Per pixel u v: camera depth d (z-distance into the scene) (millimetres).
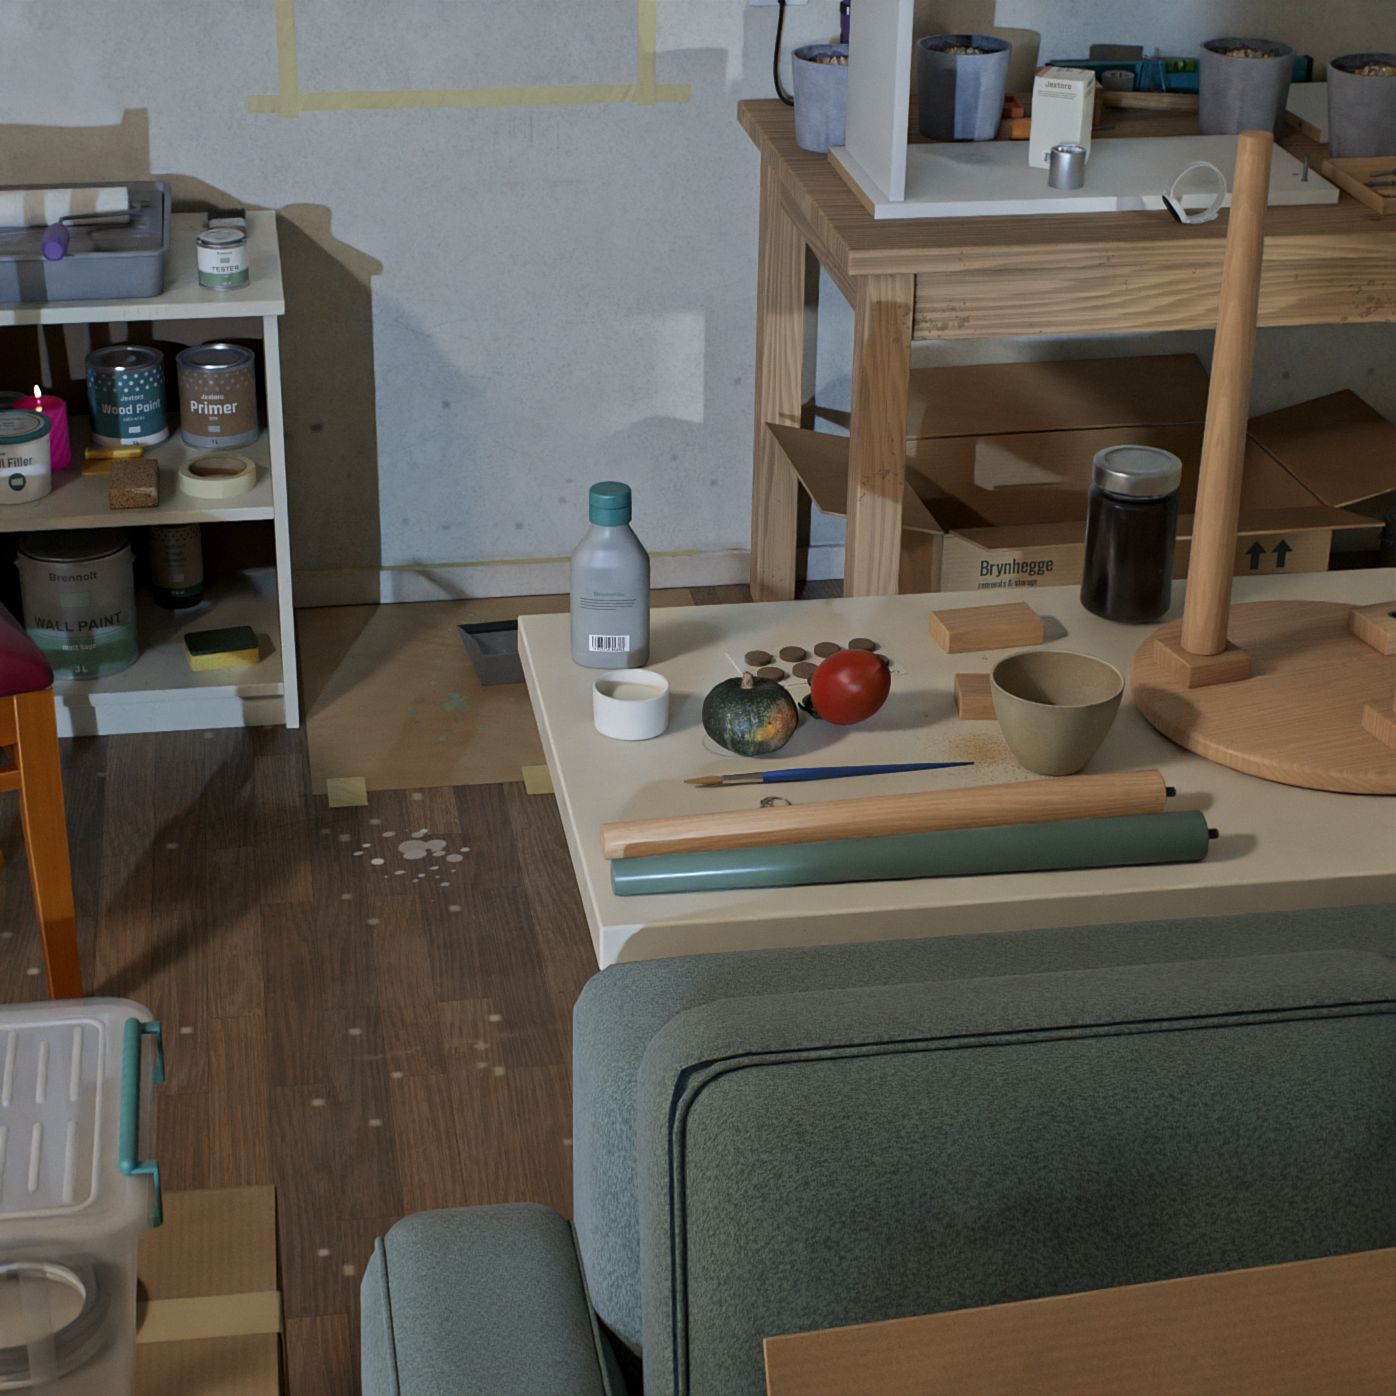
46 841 2999
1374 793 2033
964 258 3284
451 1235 1800
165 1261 2116
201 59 3795
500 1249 1786
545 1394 1659
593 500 2162
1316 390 4294
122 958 3245
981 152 3604
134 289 3500
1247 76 3676
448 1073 3036
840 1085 1602
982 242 3297
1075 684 2096
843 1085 1602
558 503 4168
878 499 3436
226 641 3806
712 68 3917
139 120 3817
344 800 3604
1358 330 4261
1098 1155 1624
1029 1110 1611
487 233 3968
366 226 3935
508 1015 3144
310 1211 2807
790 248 3937
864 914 1881
